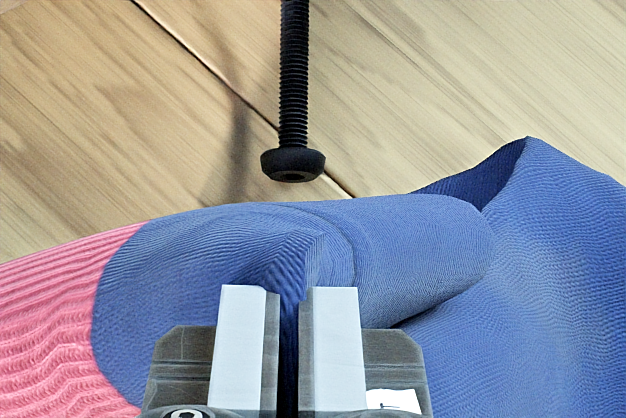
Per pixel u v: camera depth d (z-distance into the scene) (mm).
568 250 305
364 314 225
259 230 206
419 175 346
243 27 353
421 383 184
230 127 350
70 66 354
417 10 351
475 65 349
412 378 185
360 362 178
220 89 352
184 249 212
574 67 348
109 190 350
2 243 350
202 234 212
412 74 350
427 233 242
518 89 348
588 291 306
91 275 225
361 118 349
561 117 346
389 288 229
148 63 353
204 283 205
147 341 211
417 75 349
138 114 352
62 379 222
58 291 228
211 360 188
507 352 266
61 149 352
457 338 255
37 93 354
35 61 355
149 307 211
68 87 354
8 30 356
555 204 307
